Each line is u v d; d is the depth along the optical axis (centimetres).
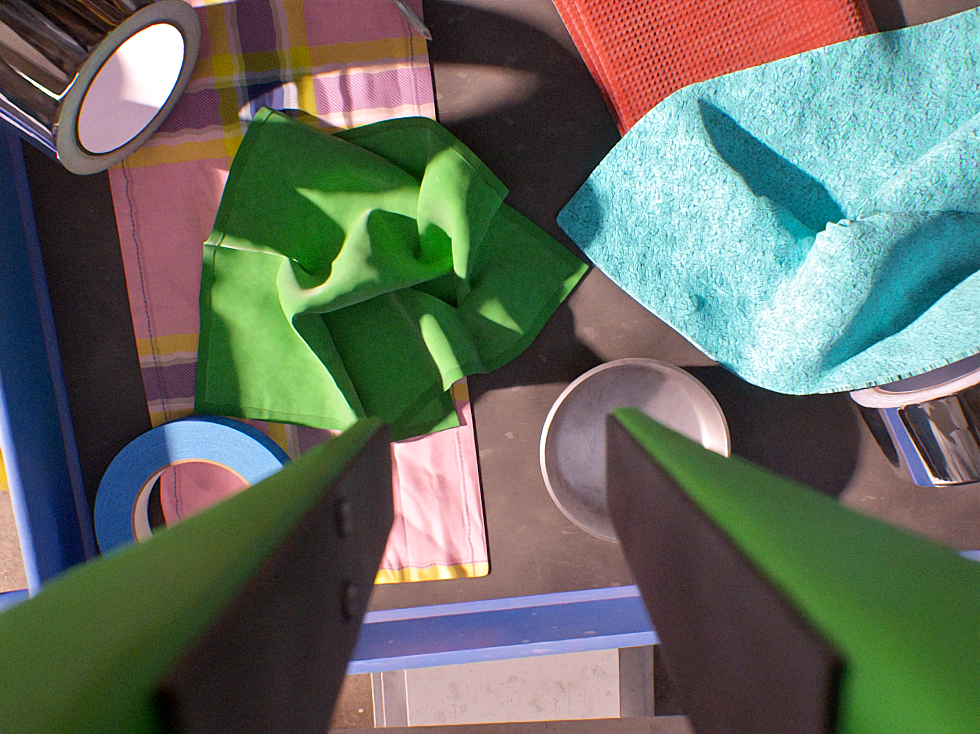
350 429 9.9
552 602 51.5
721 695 5.3
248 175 46.5
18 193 47.8
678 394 48.0
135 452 47.9
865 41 44.8
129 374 49.2
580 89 46.9
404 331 48.0
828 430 49.8
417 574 51.0
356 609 7.8
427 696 115.7
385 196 47.4
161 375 49.2
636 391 47.9
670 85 46.2
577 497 48.7
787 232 46.3
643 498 8.0
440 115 47.1
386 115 47.0
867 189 46.5
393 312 47.8
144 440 47.8
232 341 48.7
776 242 46.3
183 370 49.1
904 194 44.4
